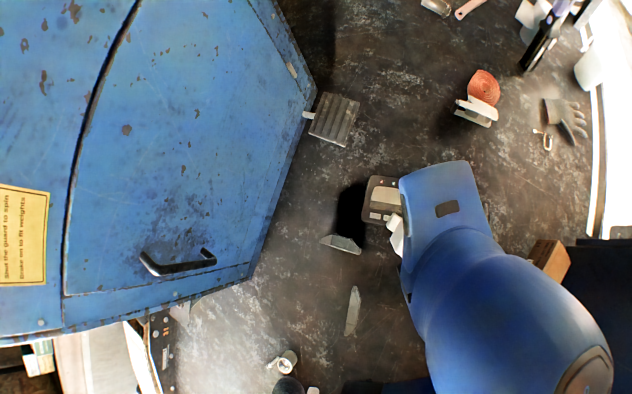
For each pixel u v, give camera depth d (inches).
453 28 19.93
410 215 6.48
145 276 9.65
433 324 4.15
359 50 22.81
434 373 3.59
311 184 22.92
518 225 16.74
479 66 18.89
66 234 5.25
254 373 22.80
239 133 13.66
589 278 9.71
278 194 22.30
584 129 13.98
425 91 20.50
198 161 11.23
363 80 22.39
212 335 24.73
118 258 7.85
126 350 24.27
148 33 6.08
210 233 14.09
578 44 13.70
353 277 20.97
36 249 3.98
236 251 17.92
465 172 6.15
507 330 2.34
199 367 25.02
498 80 18.17
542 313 2.05
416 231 6.36
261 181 18.18
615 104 22.35
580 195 14.08
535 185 16.36
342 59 23.25
